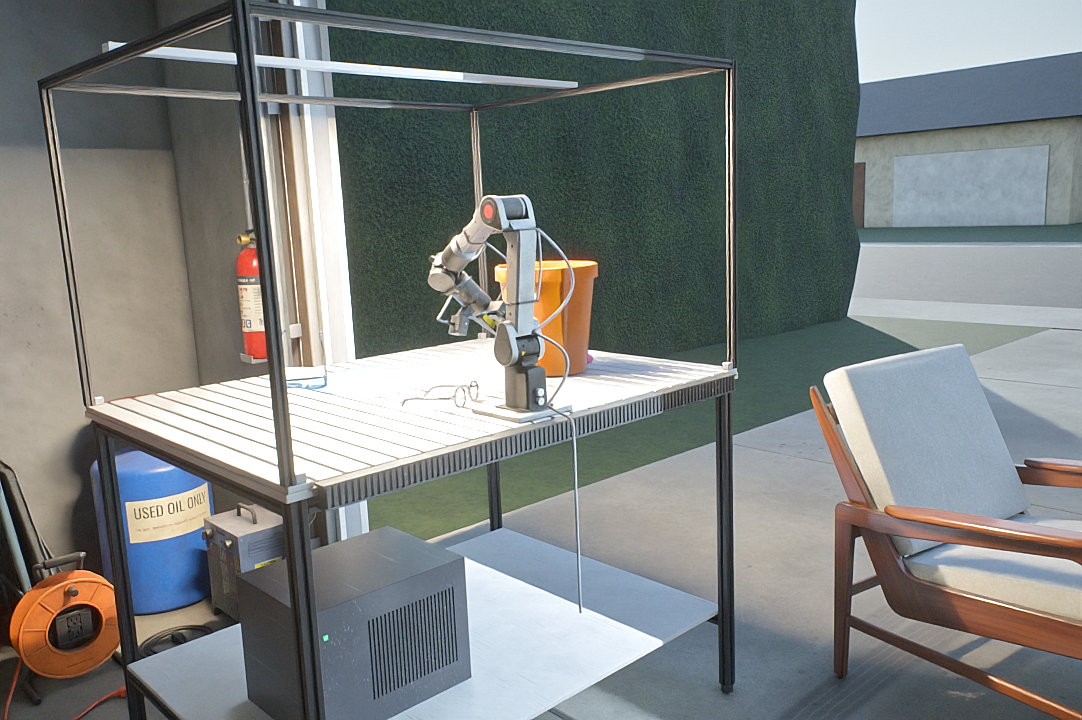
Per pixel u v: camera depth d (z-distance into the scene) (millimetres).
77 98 3126
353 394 2154
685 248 7490
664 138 7034
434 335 5859
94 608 2658
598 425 1898
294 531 1478
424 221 5651
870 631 2361
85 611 2622
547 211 6410
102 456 2164
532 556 2808
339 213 2816
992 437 2579
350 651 1870
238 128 2893
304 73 2661
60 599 2566
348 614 1857
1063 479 2521
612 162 6771
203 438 1813
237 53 1341
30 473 3144
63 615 2584
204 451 1698
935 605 2216
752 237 8179
